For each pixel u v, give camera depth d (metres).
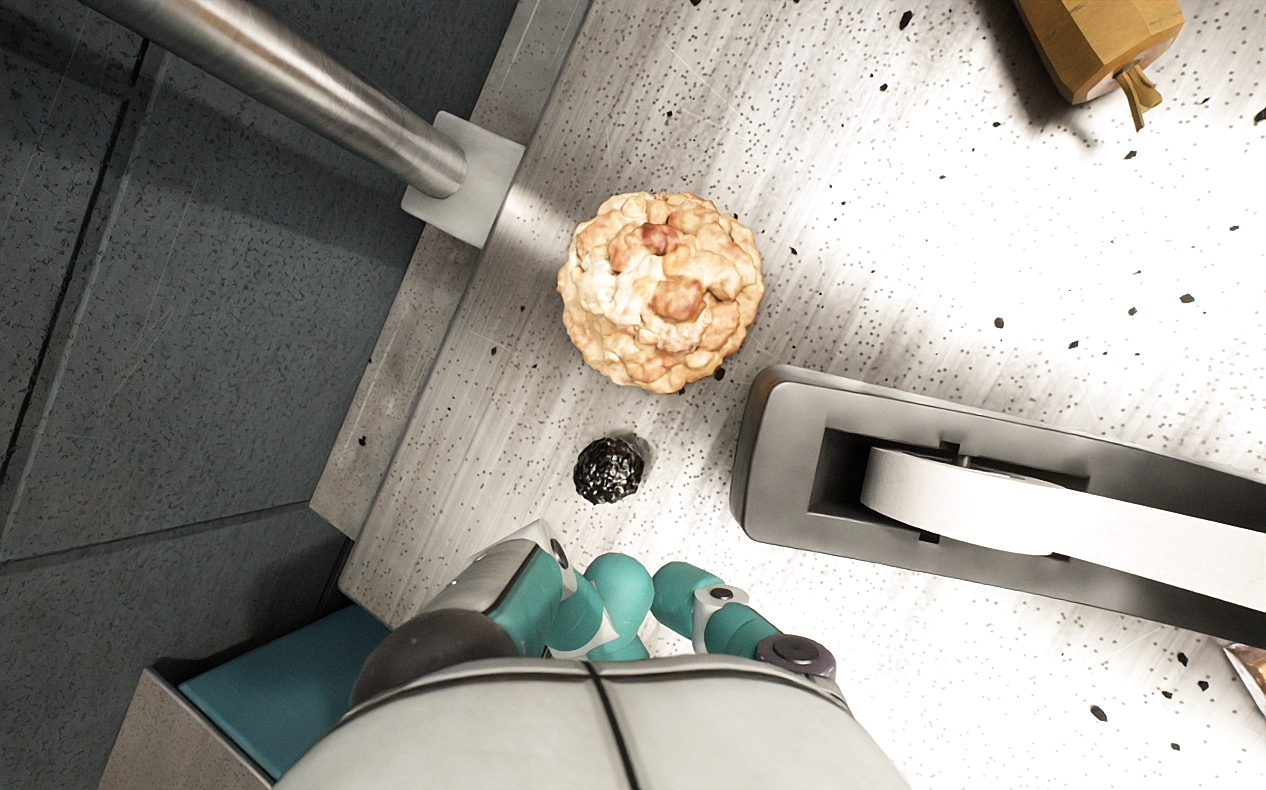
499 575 0.068
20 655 0.268
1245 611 0.138
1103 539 0.149
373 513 0.278
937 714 0.205
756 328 0.224
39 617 0.268
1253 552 0.132
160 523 0.301
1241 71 0.180
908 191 0.208
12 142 0.186
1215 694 0.181
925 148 0.206
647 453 0.237
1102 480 0.161
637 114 0.239
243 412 0.314
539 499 0.251
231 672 0.345
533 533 0.091
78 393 0.238
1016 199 0.198
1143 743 0.187
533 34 0.342
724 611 0.119
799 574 0.219
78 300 0.223
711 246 0.207
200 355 0.277
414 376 0.366
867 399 0.162
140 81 0.208
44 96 0.188
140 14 0.153
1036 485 0.144
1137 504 0.157
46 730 0.299
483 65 0.350
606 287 0.205
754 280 0.209
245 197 0.261
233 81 0.184
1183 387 0.184
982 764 0.200
